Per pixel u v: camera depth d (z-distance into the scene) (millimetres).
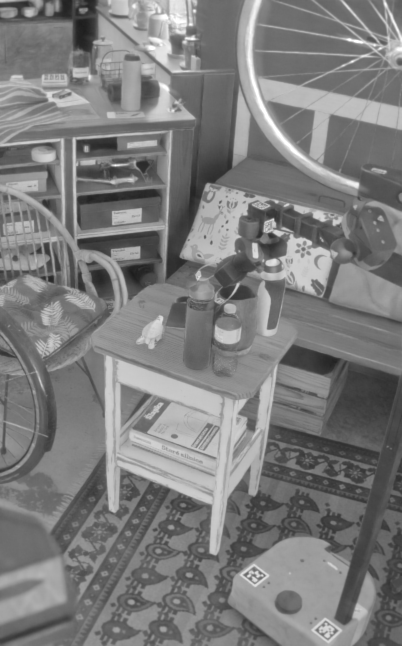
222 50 3401
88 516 2546
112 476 2471
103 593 2292
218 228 3043
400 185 1361
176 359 2144
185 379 2088
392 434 1690
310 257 2923
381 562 2447
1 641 358
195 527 2536
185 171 3129
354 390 3199
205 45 3583
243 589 2162
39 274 3180
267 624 2141
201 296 1986
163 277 3375
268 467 2791
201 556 2436
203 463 2333
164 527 2529
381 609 2291
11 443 2818
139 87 2999
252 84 1654
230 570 2395
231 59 3323
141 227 3207
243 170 3252
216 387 2054
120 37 5148
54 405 2370
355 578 1950
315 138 3254
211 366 2127
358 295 2836
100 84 3320
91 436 2879
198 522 2555
